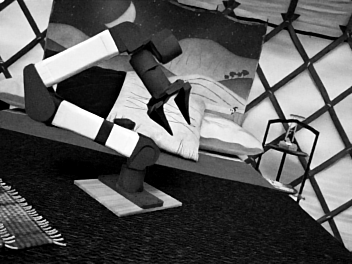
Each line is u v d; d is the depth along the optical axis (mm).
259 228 793
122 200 744
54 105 692
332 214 2172
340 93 2162
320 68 2192
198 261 568
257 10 2219
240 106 2234
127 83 1559
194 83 2191
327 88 2186
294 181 2246
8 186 687
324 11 2031
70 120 721
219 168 1430
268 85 2246
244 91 2210
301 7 2075
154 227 663
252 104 2267
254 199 1032
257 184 1273
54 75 695
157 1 2099
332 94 2178
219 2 2243
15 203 600
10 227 512
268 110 2301
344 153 2127
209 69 2180
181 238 642
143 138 759
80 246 527
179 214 763
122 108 1431
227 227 752
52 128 1427
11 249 456
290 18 2150
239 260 606
